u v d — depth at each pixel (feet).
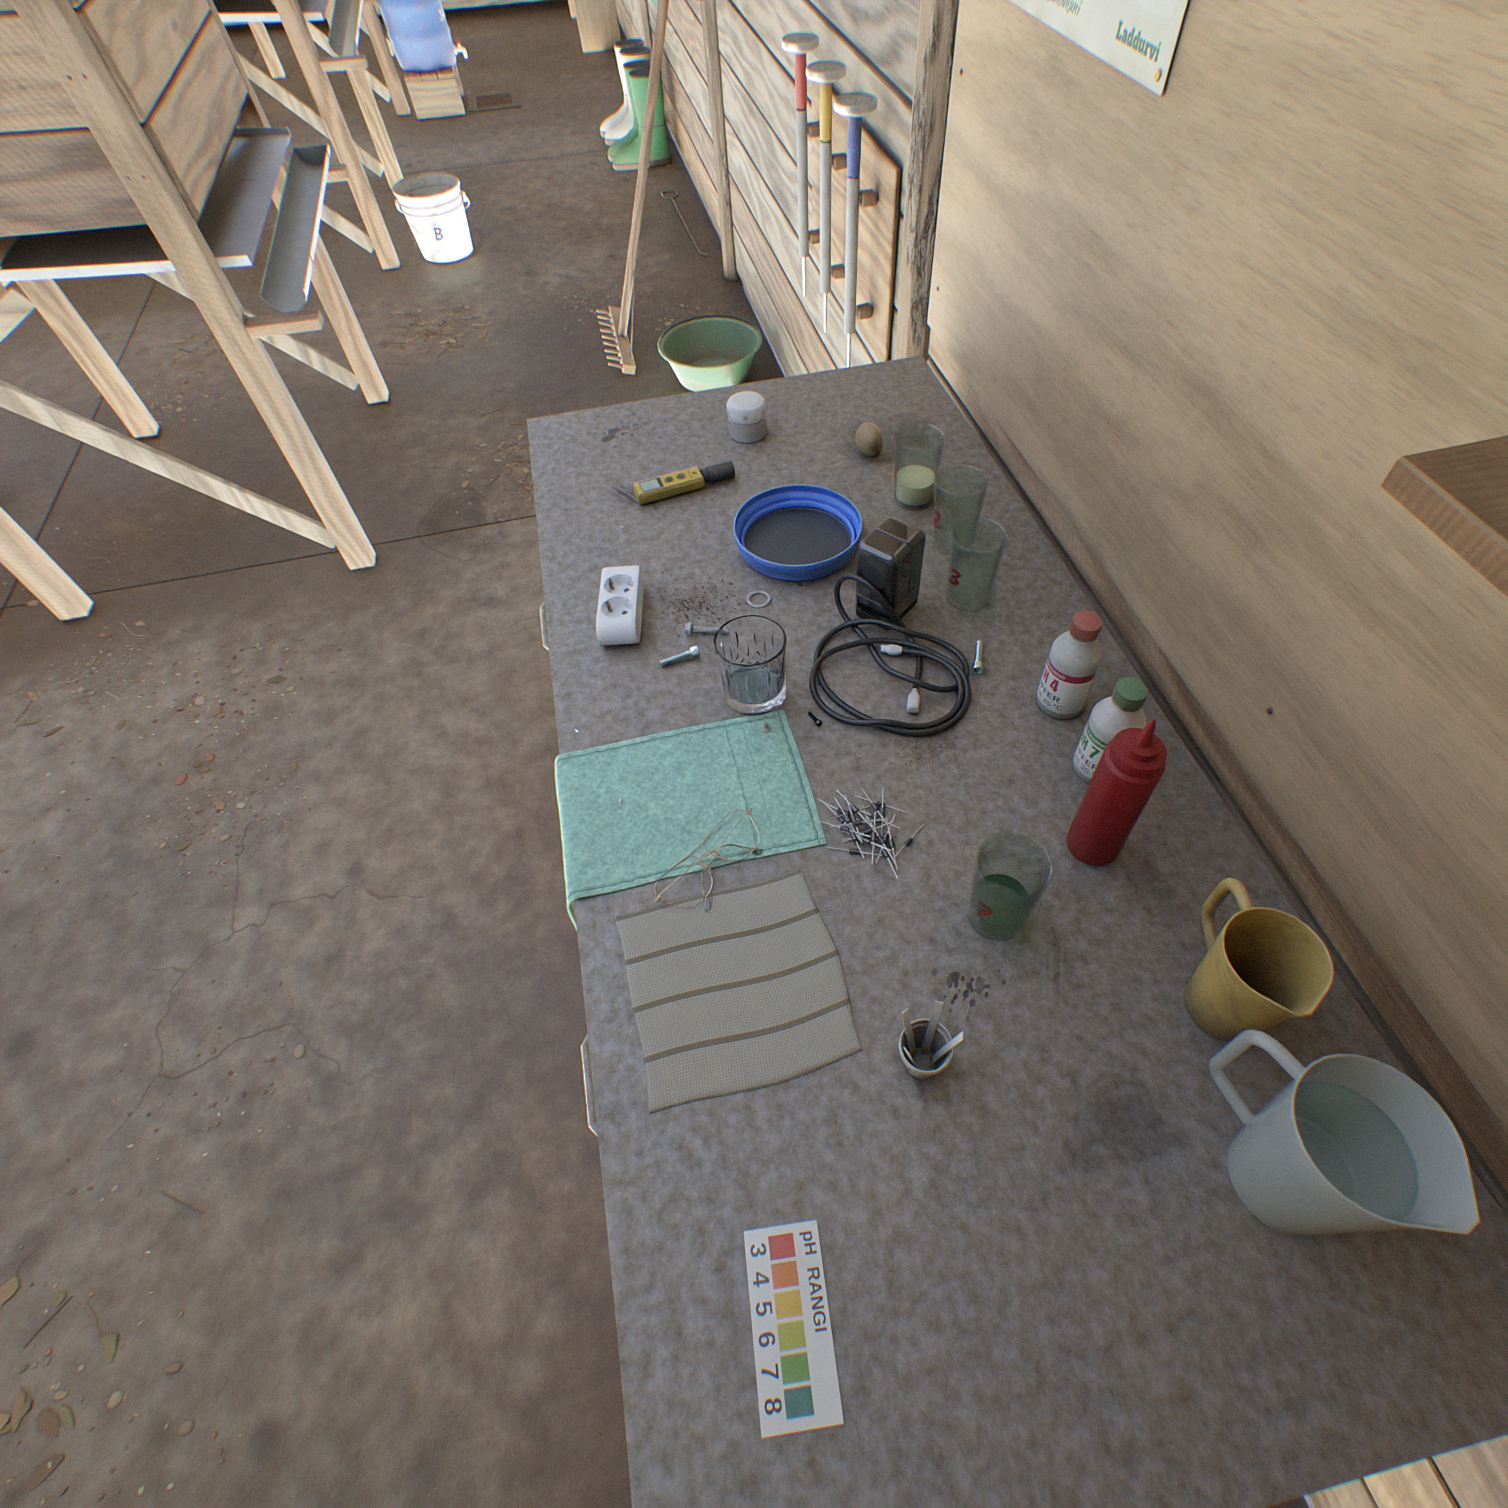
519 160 14.251
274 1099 5.063
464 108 15.934
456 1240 4.577
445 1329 4.340
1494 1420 1.988
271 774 6.541
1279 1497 1.916
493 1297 4.414
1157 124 2.759
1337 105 2.131
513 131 15.108
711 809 3.068
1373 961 2.670
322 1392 4.213
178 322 11.108
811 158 6.771
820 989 2.649
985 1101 2.434
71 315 8.473
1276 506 2.592
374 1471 4.028
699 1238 2.254
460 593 7.714
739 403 4.326
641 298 11.078
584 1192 4.694
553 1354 4.258
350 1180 4.778
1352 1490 3.427
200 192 5.934
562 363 10.137
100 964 5.638
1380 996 2.673
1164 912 2.766
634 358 10.144
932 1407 2.024
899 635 3.568
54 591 7.436
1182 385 2.899
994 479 4.196
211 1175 4.827
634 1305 2.169
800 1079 2.492
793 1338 2.110
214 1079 5.150
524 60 17.636
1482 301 1.884
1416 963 2.437
